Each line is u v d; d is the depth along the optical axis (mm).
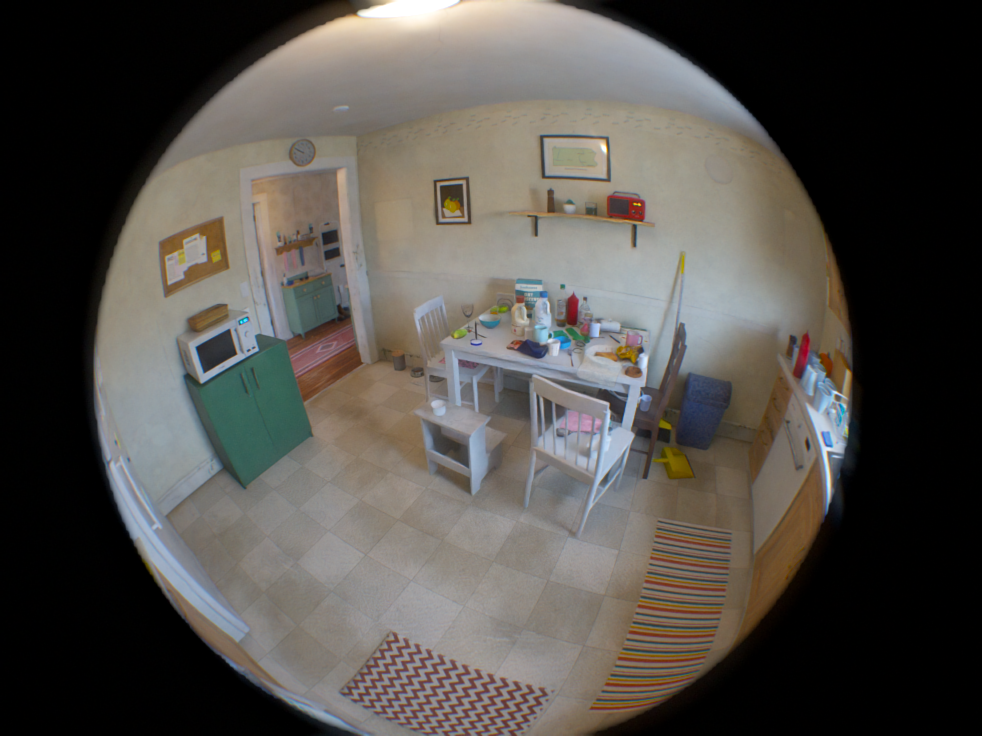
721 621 968
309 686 849
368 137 2625
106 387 1074
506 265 2647
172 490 1712
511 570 1572
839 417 775
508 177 2299
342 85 1248
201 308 1878
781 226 1396
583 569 1527
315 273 4474
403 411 2893
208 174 1541
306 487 2103
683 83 882
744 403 2105
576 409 1404
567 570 1536
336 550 1672
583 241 2275
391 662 1090
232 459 1899
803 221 1202
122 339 1230
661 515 1753
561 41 830
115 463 532
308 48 622
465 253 2765
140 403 1457
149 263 1338
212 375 1729
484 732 714
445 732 712
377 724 709
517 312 2213
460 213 2608
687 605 1165
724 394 1963
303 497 2019
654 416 1893
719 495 1777
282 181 3720
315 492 2067
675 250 1970
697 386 2062
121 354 1237
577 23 586
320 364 3763
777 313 1697
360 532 1801
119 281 1068
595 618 1256
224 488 2005
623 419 1848
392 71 1200
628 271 2212
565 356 1972
